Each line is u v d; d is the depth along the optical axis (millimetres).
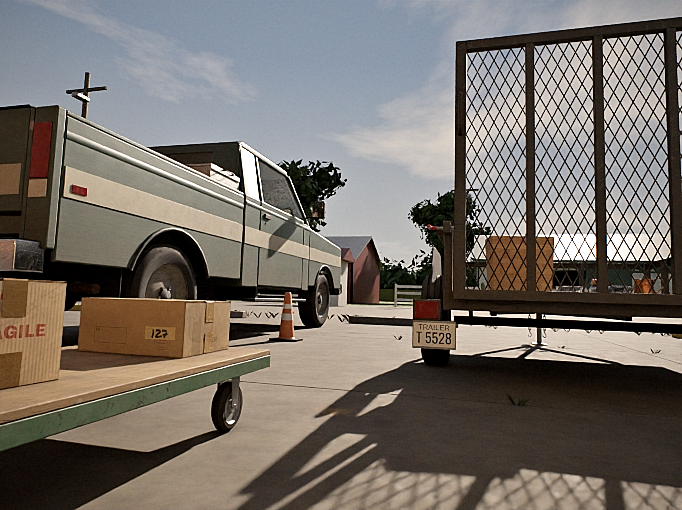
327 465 1223
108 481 1077
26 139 2490
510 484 1133
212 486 1067
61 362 1214
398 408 1888
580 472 1229
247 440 1412
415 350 4081
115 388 938
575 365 3403
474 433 1563
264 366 1603
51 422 795
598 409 1983
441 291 3059
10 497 979
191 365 1232
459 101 2209
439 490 1084
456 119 2256
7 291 876
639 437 1576
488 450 1388
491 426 1658
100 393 900
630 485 1151
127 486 1053
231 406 1498
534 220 2120
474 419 1749
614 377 2888
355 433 1520
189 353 1391
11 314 883
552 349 4556
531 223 2122
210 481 1095
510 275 2531
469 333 6485
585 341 5694
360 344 4461
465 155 2229
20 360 900
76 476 1100
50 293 962
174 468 1169
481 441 1476
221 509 955
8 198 2480
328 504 993
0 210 2488
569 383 2616
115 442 1355
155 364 1230
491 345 4779
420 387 2357
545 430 1627
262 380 2415
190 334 1396
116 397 939
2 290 868
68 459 1208
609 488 1127
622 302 1996
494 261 2543
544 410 1933
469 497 1051
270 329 6068
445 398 2113
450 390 2303
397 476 1162
